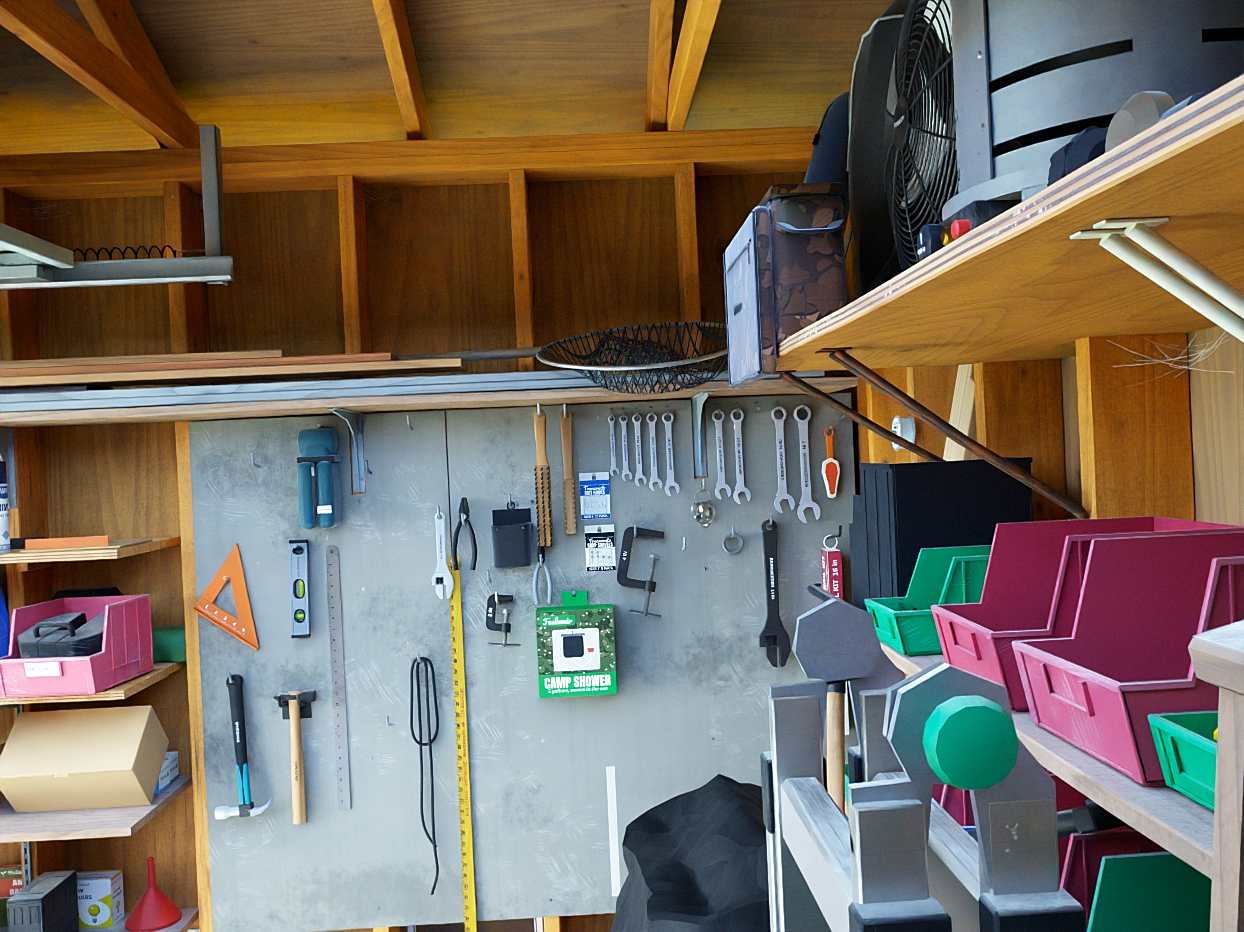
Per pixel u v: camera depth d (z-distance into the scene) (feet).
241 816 8.513
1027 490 5.481
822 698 3.631
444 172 8.775
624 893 7.504
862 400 8.865
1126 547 3.562
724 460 8.786
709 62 8.946
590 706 8.756
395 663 8.696
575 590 8.746
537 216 9.217
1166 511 4.969
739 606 8.796
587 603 8.751
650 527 8.766
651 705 8.774
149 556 9.111
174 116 8.476
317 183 8.934
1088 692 3.084
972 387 6.465
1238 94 1.546
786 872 3.619
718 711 8.794
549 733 8.744
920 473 5.460
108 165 8.631
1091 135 2.446
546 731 8.743
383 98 9.116
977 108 3.082
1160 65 2.726
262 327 9.136
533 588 8.665
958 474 5.467
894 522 5.457
